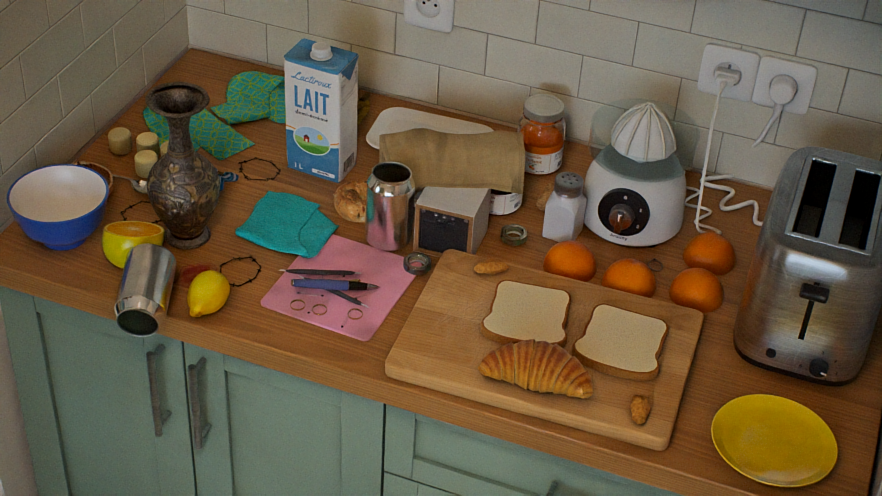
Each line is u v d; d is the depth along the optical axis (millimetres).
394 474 1875
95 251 1903
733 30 1956
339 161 2023
